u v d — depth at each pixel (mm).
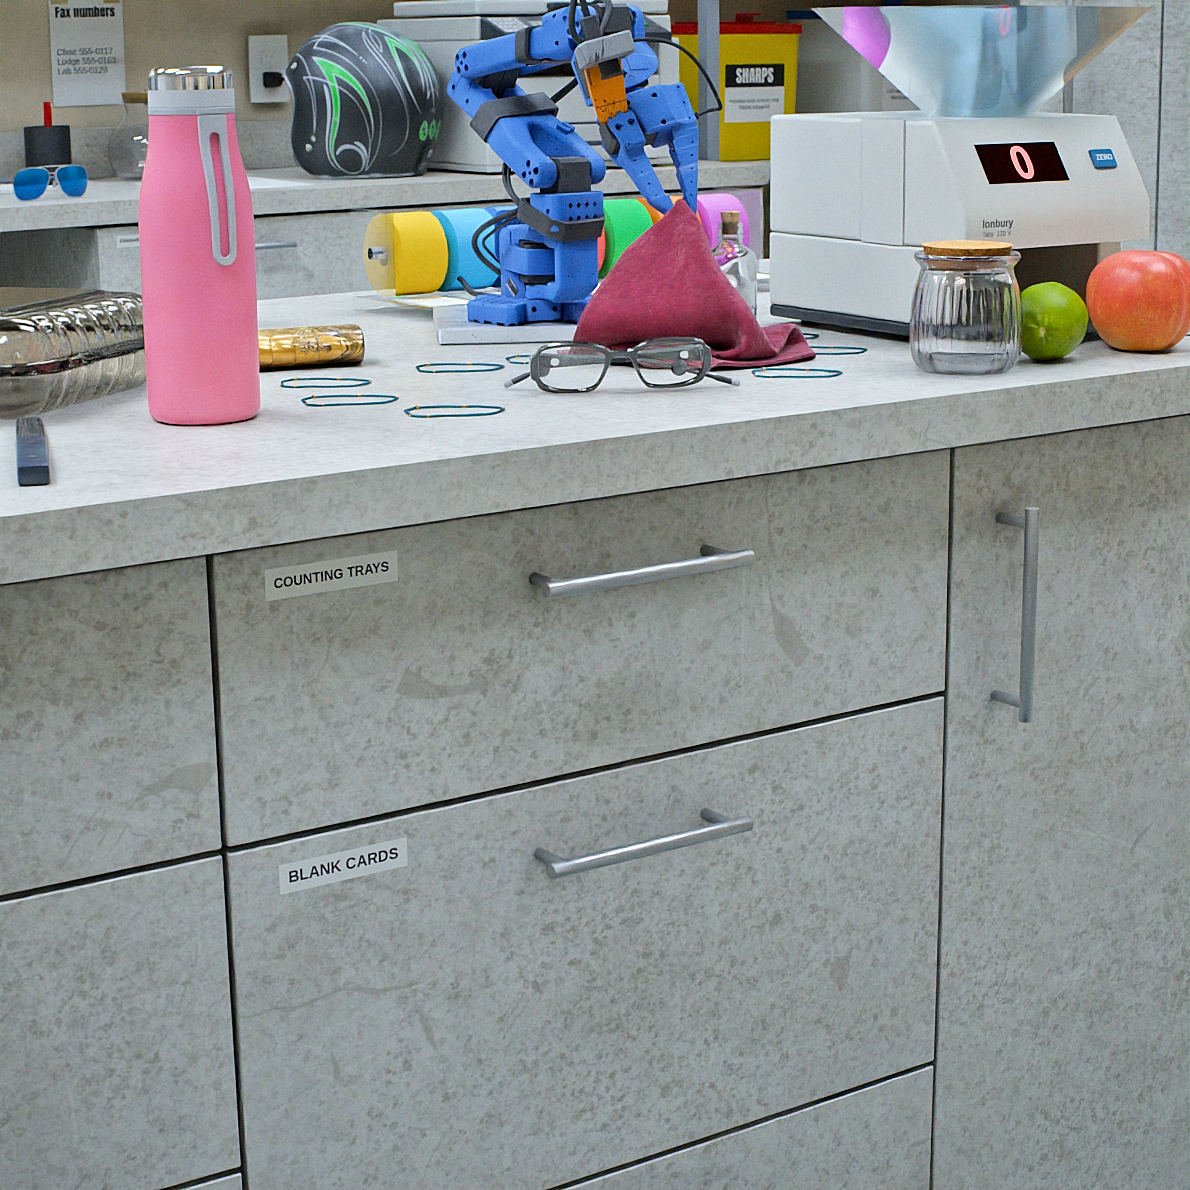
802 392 1549
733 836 1532
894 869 1621
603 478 1388
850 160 1805
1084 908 1742
